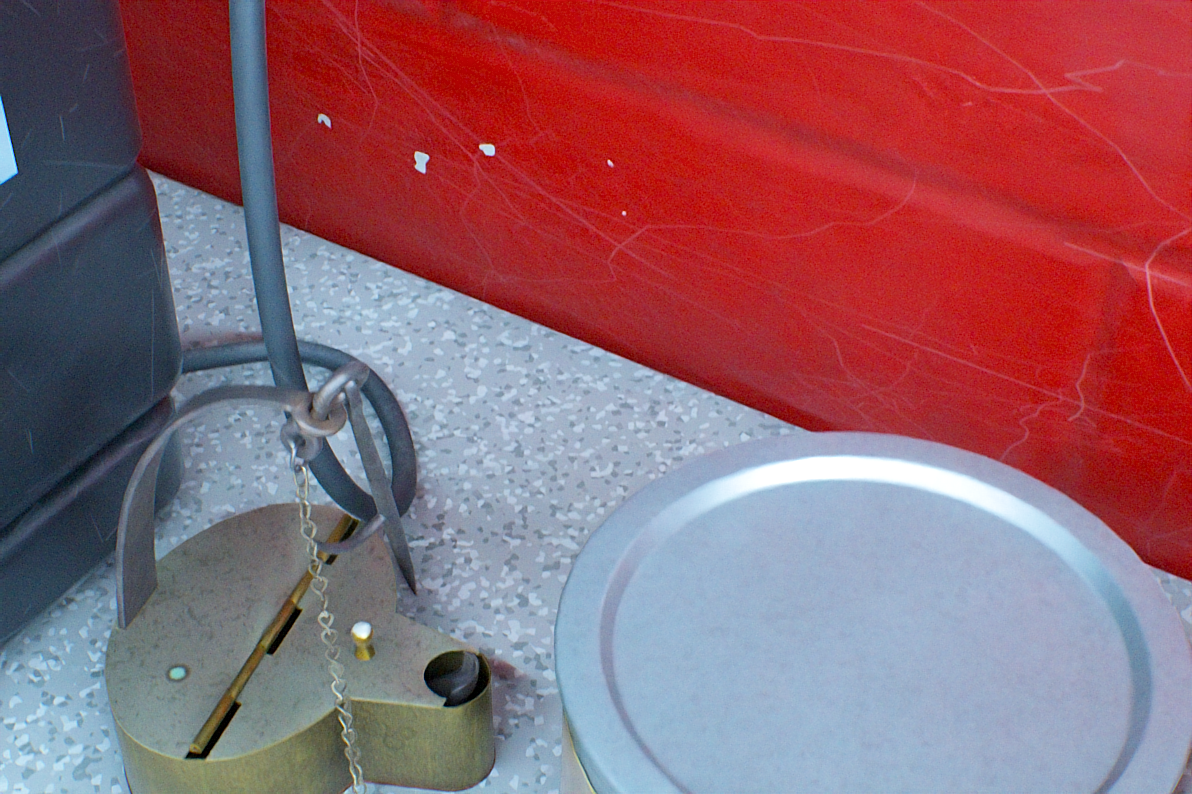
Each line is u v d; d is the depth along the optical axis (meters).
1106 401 0.495
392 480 0.524
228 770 0.426
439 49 0.551
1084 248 0.472
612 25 0.512
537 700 0.476
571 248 0.569
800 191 0.510
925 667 0.394
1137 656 0.394
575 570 0.408
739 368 0.559
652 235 0.548
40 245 0.438
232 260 0.613
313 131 0.601
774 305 0.538
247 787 0.431
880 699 0.387
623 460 0.543
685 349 0.567
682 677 0.391
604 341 0.584
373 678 0.441
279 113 0.605
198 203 0.636
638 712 0.384
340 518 0.477
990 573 0.414
